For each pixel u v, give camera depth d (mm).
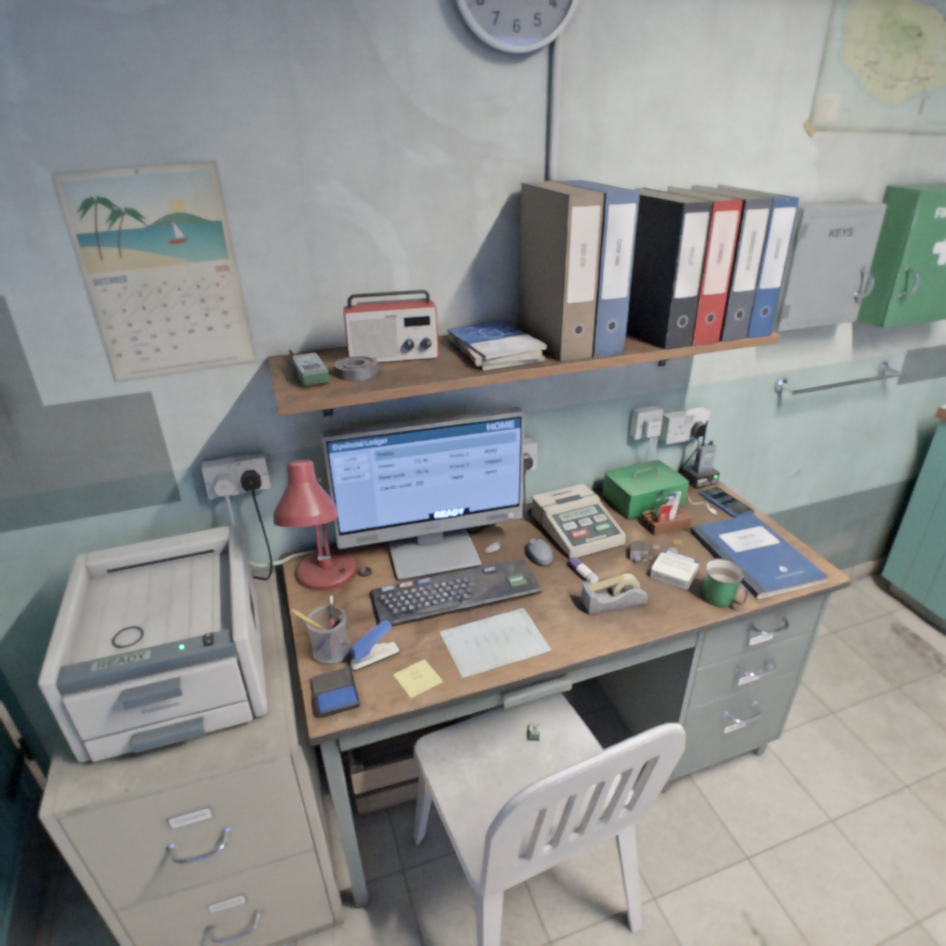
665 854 1750
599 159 1521
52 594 1566
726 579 1574
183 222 1290
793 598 1556
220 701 1233
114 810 1172
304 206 1355
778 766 1980
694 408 1989
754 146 1639
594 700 2219
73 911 1623
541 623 1488
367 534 1618
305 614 1523
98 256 1267
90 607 1325
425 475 1579
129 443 1461
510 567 1646
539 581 1620
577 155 1499
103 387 1386
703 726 1756
